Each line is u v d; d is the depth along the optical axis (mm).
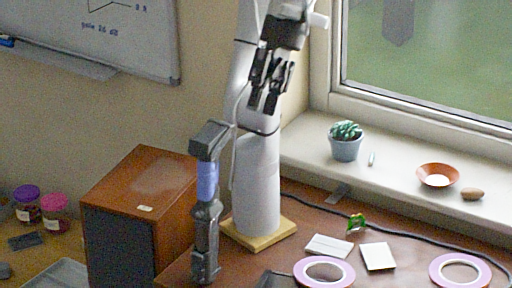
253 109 1869
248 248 2290
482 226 2329
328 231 2342
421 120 2514
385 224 2359
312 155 2487
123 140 2815
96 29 2668
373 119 2585
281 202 2437
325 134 2564
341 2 2518
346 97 2606
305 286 2133
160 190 2398
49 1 2712
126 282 2424
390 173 2418
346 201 2436
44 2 2723
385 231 2332
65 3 2685
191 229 2470
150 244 2334
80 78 2796
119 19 2611
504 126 2439
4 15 2824
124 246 2371
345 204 2426
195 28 2511
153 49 2595
